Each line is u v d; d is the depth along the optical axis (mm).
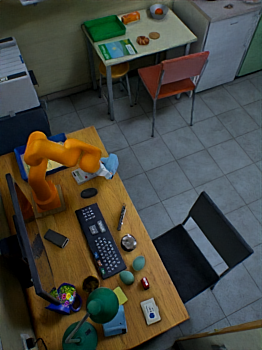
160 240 1816
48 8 2357
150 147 2777
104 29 2535
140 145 2789
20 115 1790
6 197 1658
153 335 1294
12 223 1574
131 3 2621
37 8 2322
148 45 2421
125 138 2834
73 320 1325
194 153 2742
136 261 1411
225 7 2444
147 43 2411
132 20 2575
